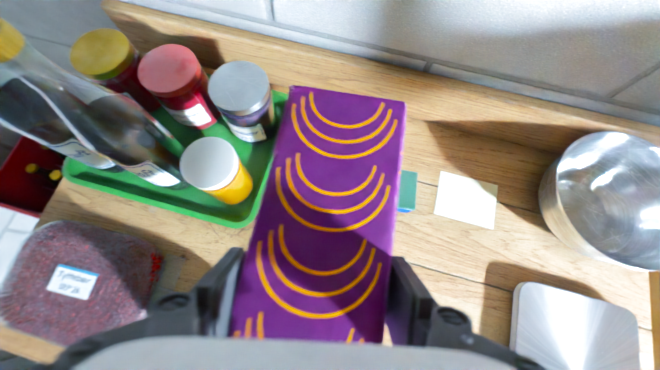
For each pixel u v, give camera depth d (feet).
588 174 1.576
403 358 0.200
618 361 1.281
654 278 2.717
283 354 0.195
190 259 1.466
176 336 0.240
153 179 1.343
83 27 1.885
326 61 1.464
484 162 1.645
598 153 1.501
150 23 1.556
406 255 1.485
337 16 1.278
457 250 1.496
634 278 1.465
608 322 1.329
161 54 1.367
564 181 1.606
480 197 1.581
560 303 1.351
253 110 1.313
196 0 1.411
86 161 1.378
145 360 0.182
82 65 1.343
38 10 1.843
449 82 1.414
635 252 1.381
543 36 1.111
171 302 0.296
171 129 1.672
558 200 1.276
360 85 1.568
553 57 1.182
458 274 1.460
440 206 1.563
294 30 1.434
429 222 1.538
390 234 0.399
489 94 1.396
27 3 1.805
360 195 0.415
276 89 1.773
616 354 1.290
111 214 1.529
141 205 1.546
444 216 1.546
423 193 1.585
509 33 1.136
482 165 1.639
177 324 0.255
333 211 0.407
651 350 1.367
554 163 1.412
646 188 1.452
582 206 1.564
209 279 0.323
